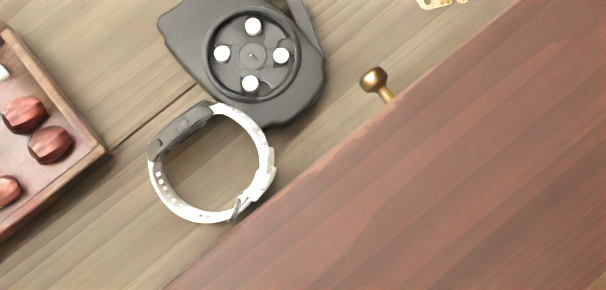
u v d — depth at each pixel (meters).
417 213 0.496
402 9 0.586
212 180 0.573
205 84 0.557
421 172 0.498
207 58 0.558
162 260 0.567
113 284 0.566
